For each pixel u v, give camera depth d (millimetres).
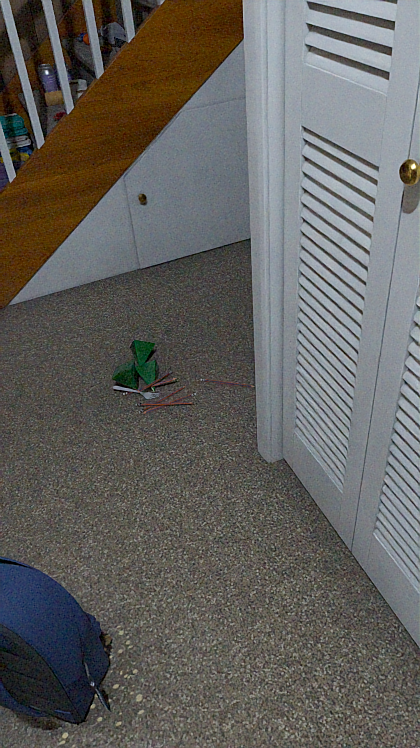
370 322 1019
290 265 1239
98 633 1177
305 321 1268
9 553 1519
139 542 1514
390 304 946
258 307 1363
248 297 2333
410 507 1101
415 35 716
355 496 1300
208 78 2209
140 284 2470
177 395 1929
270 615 1340
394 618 1312
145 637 1324
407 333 928
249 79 1052
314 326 1244
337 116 919
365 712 1172
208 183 2442
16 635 960
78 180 2229
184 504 1595
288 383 1457
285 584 1395
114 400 1934
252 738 1153
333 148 966
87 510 1604
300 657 1264
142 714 1201
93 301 2398
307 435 1461
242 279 2438
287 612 1342
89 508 1609
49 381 2034
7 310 2398
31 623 981
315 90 952
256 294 1347
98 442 1795
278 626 1319
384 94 803
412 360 954
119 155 2236
